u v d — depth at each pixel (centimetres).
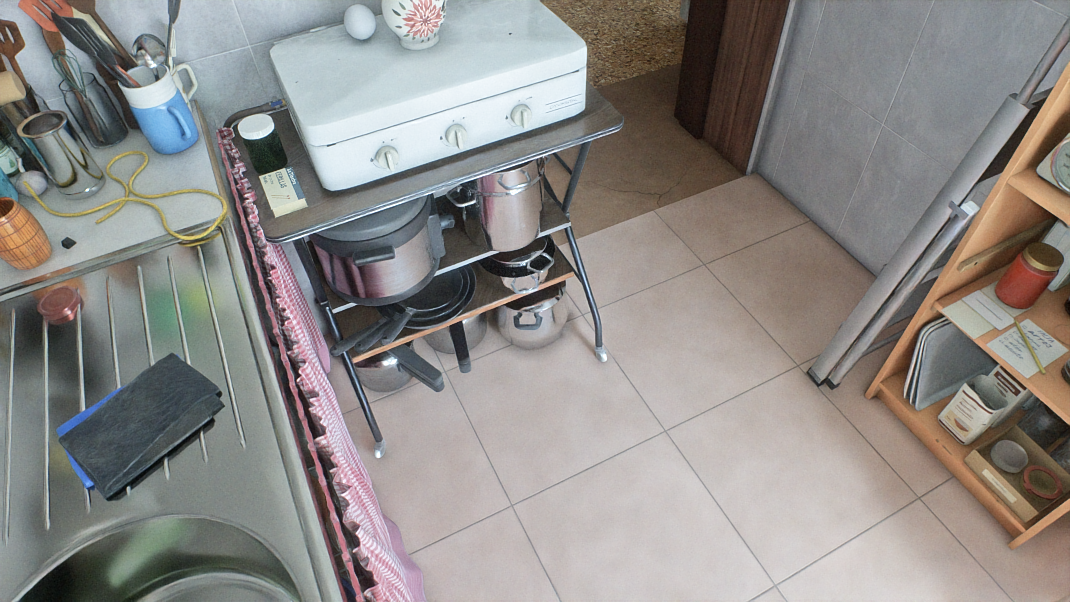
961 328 148.6
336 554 159.0
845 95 199.0
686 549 159.0
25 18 116.1
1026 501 148.5
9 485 82.7
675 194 243.3
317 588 73.6
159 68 122.0
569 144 137.0
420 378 178.1
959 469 166.2
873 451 174.0
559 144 135.8
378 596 80.0
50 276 105.9
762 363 193.5
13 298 104.1
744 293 211.2
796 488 168.1
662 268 219.4
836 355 177.7
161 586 88.0
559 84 132.6
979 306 151.0
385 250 140.9
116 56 123.6
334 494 168.9
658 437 178.9
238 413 88.8
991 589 150.0
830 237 226.5
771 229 229.9
